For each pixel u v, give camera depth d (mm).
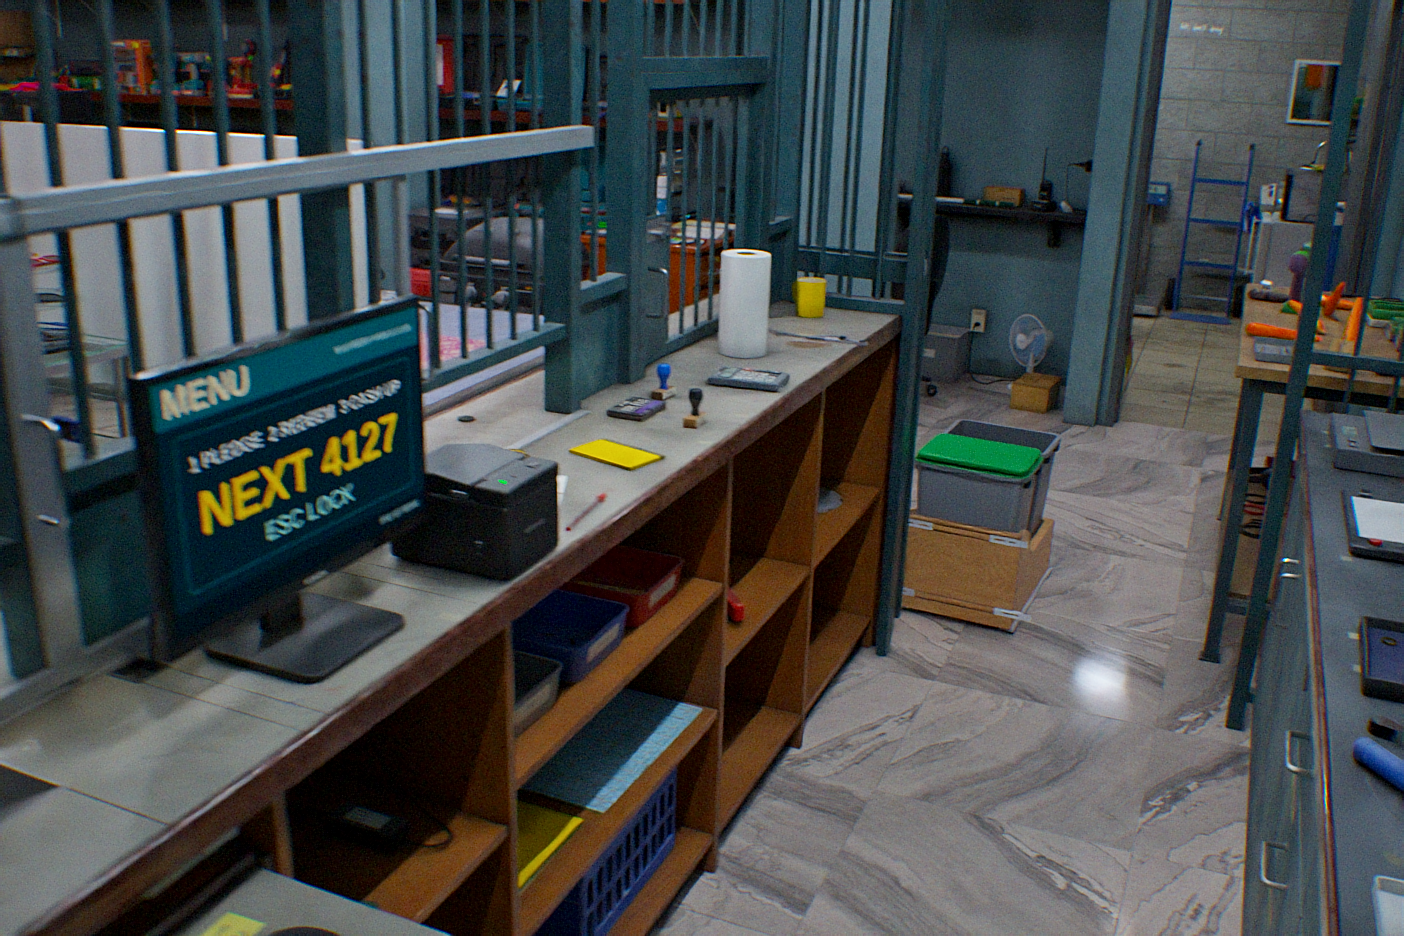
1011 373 6780
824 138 3551
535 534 1736
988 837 2871
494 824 1820
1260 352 3472
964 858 2794
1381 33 5548
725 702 3223
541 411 2454
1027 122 6384
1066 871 2756
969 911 2621
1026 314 6458
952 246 6713
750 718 3151
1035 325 6658
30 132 3229
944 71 3371
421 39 5934
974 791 3048
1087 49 6173
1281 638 2695
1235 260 8381
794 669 3147
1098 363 5887
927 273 3542
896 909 2622
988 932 2559
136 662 1455
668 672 2613
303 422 1423
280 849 1339
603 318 2562
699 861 2722
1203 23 8273
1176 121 8511
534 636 2248
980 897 2665
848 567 3702
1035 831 2897
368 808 1794
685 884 2682
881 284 3610
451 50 7465
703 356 2906
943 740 3268
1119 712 3428
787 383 2705
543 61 2248
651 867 2537
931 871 2747
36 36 1279
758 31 3105
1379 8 5873
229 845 1351
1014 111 6393
